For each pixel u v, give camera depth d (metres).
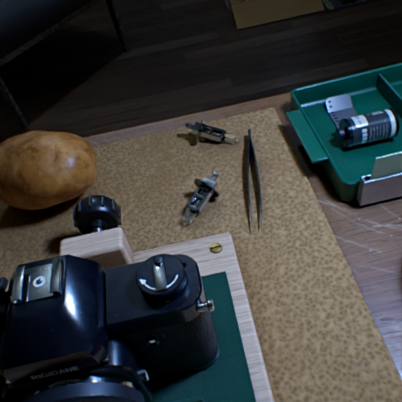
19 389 0.201
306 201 0.351
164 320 0.206
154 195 0.381
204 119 0.448
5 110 1.988
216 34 2.163
